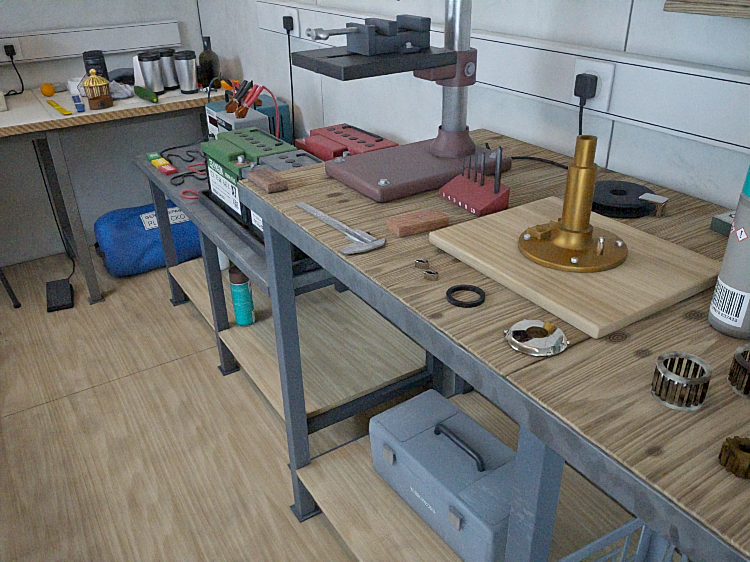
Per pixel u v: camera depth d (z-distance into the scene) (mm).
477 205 1056
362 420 1967
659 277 820
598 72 1143
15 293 2730
